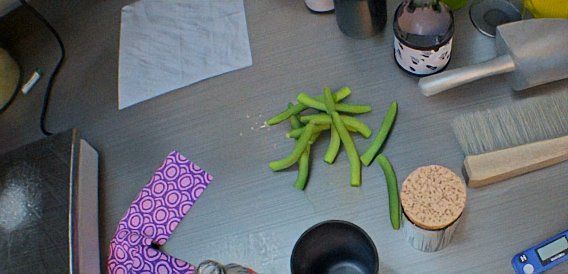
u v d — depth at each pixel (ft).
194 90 2.203
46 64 2.330
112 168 2.085
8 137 2.180
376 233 1.951
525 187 1.996
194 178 2.044
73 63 2.314
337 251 1.821
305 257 1.655
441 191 1.649
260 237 1.958
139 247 1.841
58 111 2.212
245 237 1.959
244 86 2.197
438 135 2.083
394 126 2.102
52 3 2.295
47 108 2.224
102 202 2.030
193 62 2.249
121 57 2.297
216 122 2.139
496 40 2.111
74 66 2.306
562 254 1.843
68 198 1.720
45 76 2.300
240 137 2.109
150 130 2.142
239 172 2.054
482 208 1.972
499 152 1.933
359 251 1.772
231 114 2.150
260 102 2.164
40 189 1.739
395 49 2.115
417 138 2.081
